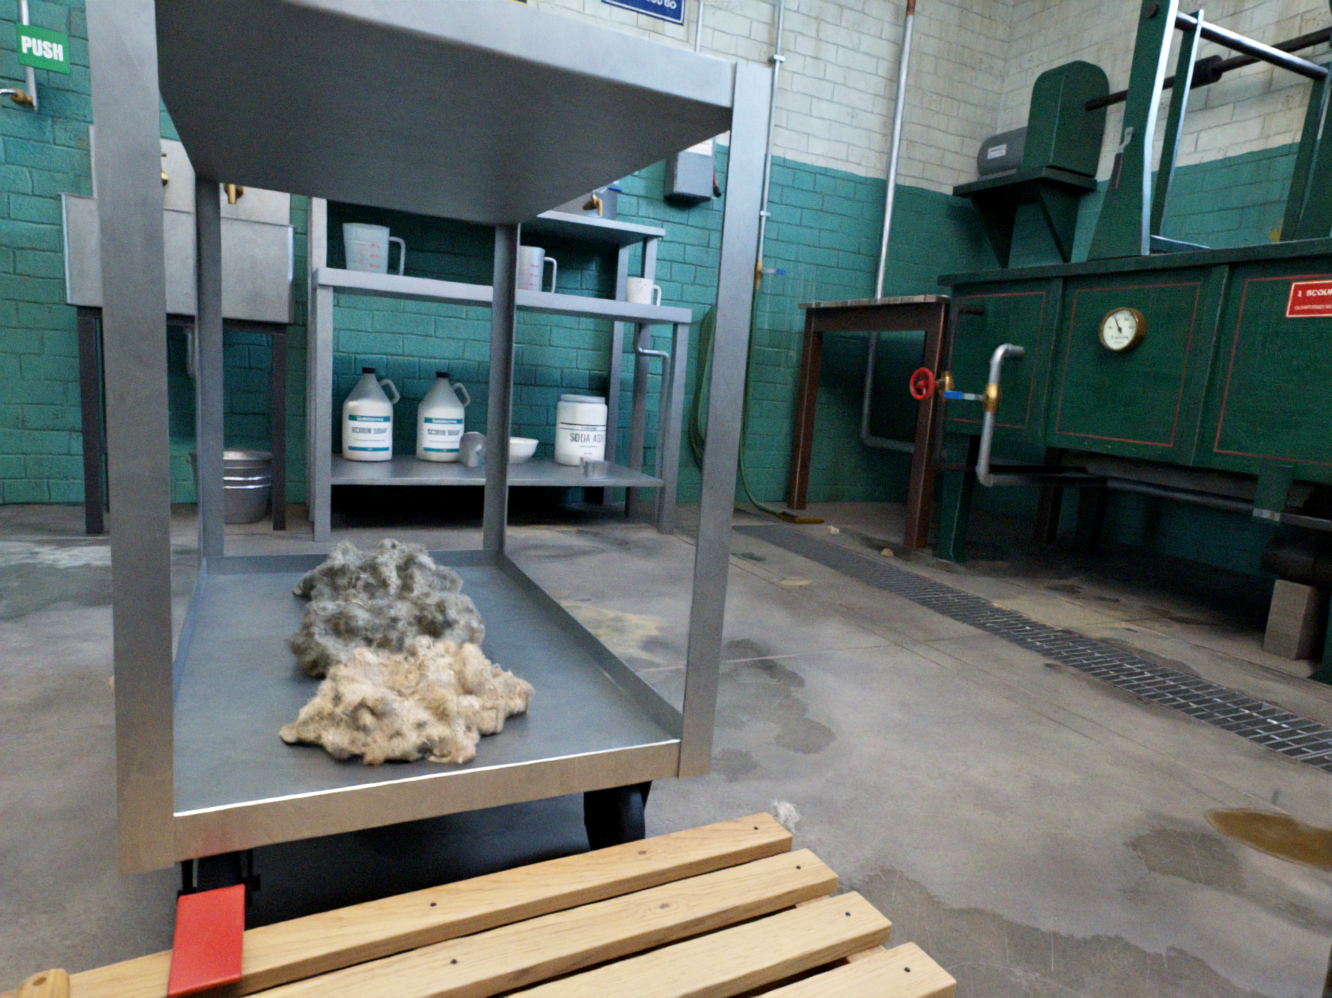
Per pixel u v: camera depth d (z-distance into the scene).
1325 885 1.014
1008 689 1.586
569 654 1.135
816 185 3.536
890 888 0.929
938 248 3.887
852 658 1.695
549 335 3.137
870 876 0.948
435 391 2.793
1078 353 2.252
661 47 0.692
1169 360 2.027
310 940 0.652
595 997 0.616
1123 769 1.279
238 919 0.624
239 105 0.838
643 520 3.030
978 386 2.569
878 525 3.320
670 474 2.772
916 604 2.156
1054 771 1.252
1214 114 3.028
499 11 0.631
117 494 0.573
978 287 2.567
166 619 0.600
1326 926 0.934
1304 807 1.208
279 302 2.290
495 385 1.520
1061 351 2.300
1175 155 2.137
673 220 3.276
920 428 2.854
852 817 1.074
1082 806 1.152
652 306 2.617
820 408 3.747
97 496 2.208
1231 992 0.814
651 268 2.932
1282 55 2.251
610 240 3.062
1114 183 2.081
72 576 1.835
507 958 0.648
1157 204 2.170
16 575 1.814
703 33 3.196
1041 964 0.826
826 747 1.274
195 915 0.621
